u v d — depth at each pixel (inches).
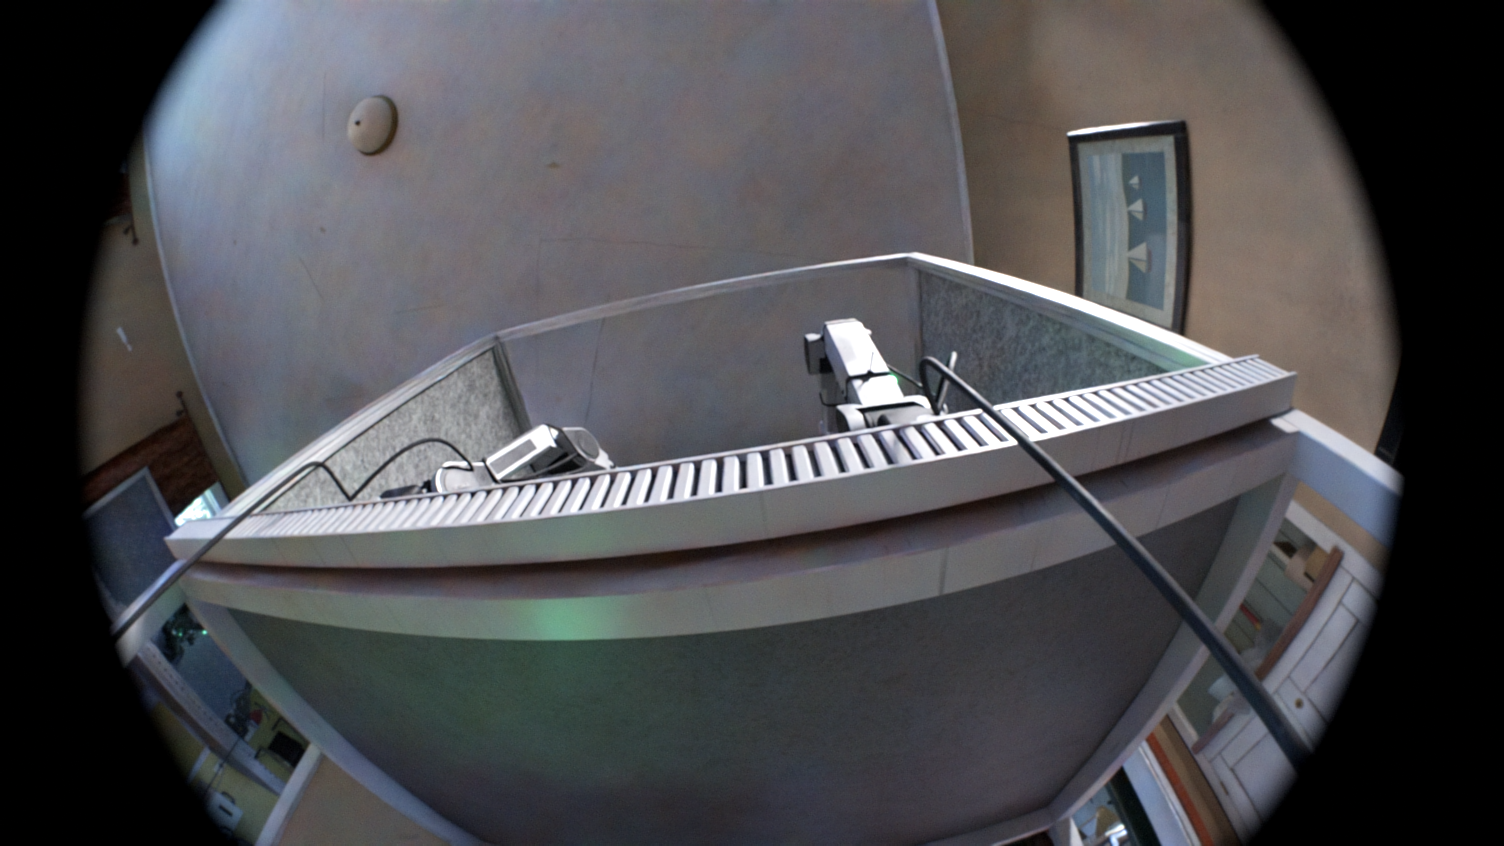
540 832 21.07
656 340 77.66
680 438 85.25
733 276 73.32
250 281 69.01
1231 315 23.35
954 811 19.20
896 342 77.74
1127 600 11.66
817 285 73.87
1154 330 15.25
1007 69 43.27
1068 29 30.17
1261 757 16.43
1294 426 7.69
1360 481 5.15
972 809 19.41
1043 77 37.51
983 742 15.05
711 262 72.37
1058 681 13.39
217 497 79.78
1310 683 13.83
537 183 66.31
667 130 63.59
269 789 43.52
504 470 21.73
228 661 64.63
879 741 14.28
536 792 17.38
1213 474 7.86
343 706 15.52
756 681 12.31
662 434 84.92
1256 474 7.95
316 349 76.67
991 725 14.40
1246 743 18.58
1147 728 14.20
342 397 81.46
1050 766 17.56
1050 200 44.84
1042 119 40.84
